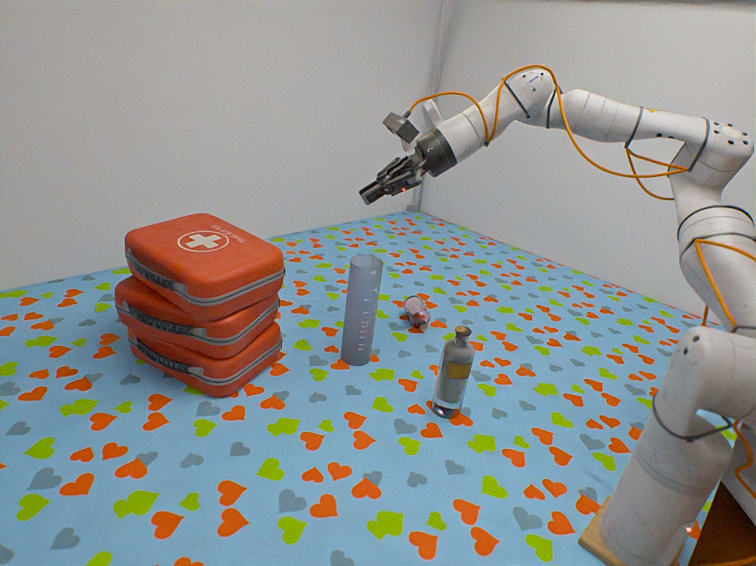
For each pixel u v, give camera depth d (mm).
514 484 725
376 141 1727
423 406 868
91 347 910
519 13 1535
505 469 750
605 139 782
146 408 780
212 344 773
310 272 1338
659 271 1419
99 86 1044
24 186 1014
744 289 557
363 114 1633
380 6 1509
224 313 756
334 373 927
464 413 863
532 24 1514
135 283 830
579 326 1228
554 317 1259
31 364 844
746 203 1230
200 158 1277
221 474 679
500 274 1488
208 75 1207
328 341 1028
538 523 664
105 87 1053
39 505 599
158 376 857
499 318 1217
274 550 584
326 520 631
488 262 1571
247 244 831
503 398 917
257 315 832
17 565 528
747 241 591
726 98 1209
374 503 665
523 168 1651
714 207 641
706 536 1592
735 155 705
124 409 772
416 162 803
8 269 1051
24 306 1011
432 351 1040
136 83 1095
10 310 991
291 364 937
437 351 1042
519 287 1413
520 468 756
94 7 982
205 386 811
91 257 1171
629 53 1341
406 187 787
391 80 1666
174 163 1231
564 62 1472
